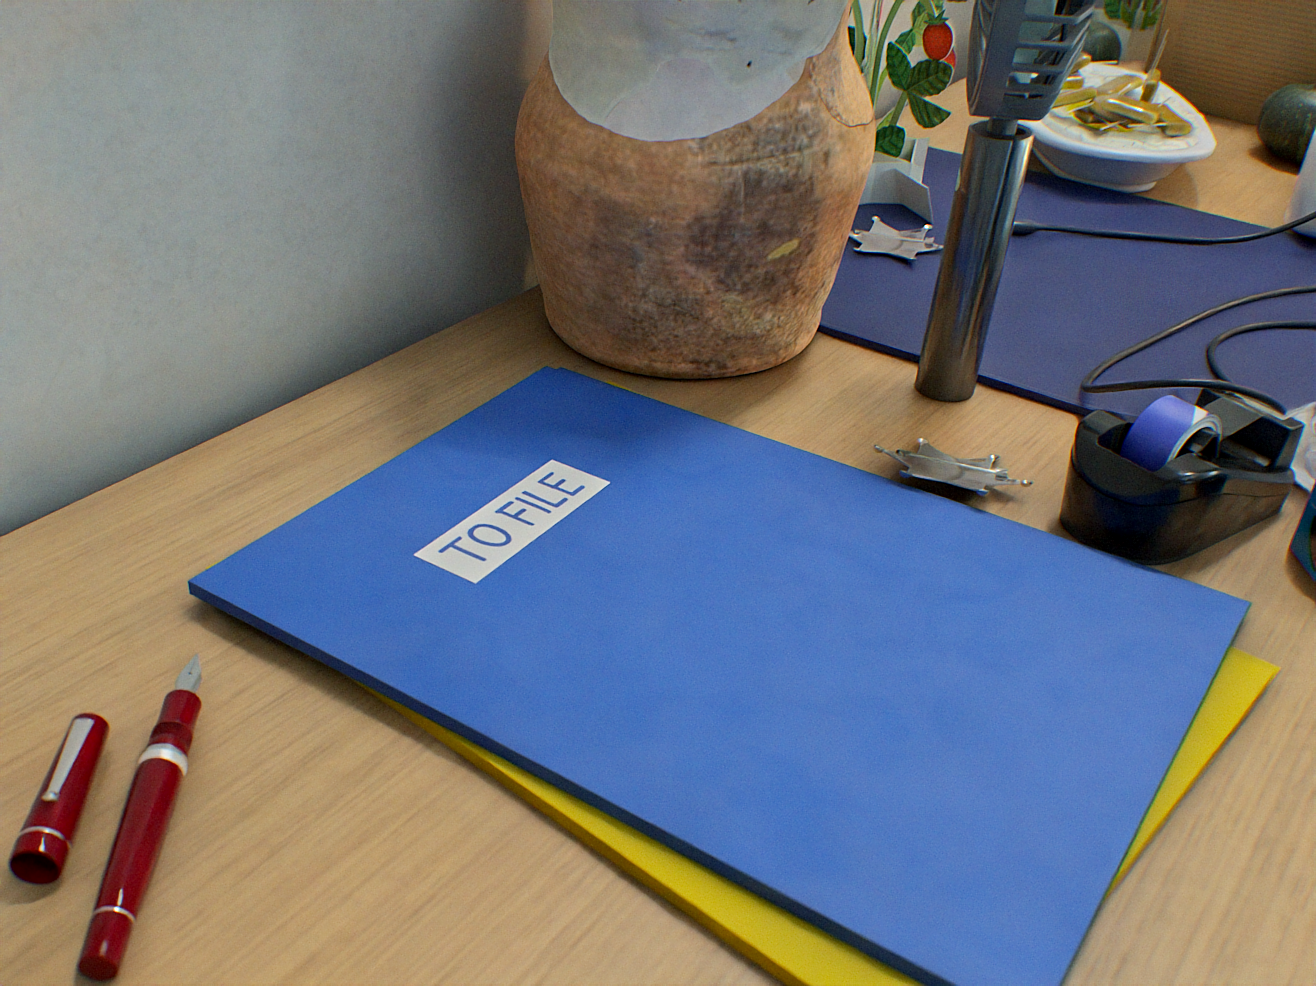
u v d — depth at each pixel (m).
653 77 0.567
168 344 0.576
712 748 0.418
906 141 0.863
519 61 0.685
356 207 0.633
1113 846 0.388
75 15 0.487
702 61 0.559
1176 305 0.720
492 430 0.582
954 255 0.599
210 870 0.389
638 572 0.495
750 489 0.545
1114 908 0.385
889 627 0.471
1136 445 0.530
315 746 0.432
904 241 0.785
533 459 0.562
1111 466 0.519
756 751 0.417
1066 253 0.778
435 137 0.657
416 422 0.610
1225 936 0.377
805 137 0.578
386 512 0.526
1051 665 0.455
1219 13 0.992
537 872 0.390
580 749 0.416
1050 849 0.386
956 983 0.347
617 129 0.578
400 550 0.504
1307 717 0.454
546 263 0.646
